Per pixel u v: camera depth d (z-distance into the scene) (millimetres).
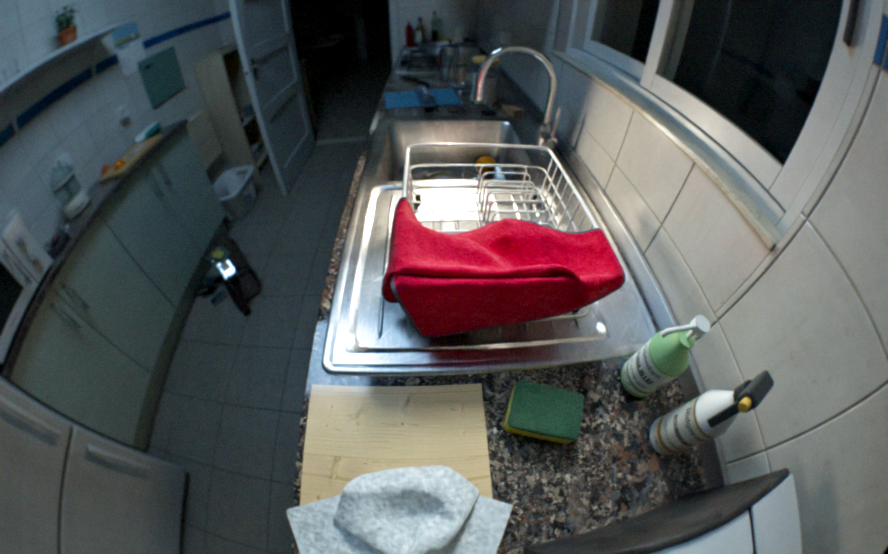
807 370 167
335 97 3712
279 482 974
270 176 2395
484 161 991
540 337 458
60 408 474
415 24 1952
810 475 118
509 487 315
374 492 286
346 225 613
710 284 349
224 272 1335
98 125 854
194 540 712
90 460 426
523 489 312
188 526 748
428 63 1456
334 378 408
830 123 130
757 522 111
